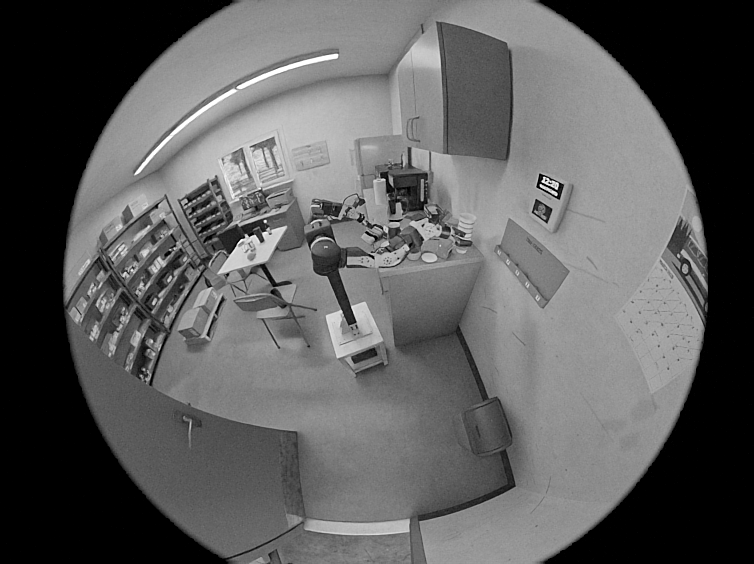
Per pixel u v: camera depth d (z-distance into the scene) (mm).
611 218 237
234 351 1576
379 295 2039
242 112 1540
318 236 652
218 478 251
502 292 892
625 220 189
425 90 487
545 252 550
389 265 685
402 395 1273
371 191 1967
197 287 2514
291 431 985
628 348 193
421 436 1026
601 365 290
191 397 1081
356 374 1407
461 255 994
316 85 1607
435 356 1484
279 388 1322
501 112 436
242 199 2504
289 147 2266
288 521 360
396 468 862
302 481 751
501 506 377
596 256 322
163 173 1480
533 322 665
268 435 739
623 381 182
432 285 1084
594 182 256
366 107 2041
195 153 1638
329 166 2669
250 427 635
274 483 528
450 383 1297
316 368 1472
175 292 2242
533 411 605
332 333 1198
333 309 1945
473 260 990
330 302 2020
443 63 307
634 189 126
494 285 960
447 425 1060
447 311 1322
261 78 835
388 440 1025
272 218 2459
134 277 1178
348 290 2131
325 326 1793
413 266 955
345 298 988
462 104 428
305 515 513
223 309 2048
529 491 383
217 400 1141
